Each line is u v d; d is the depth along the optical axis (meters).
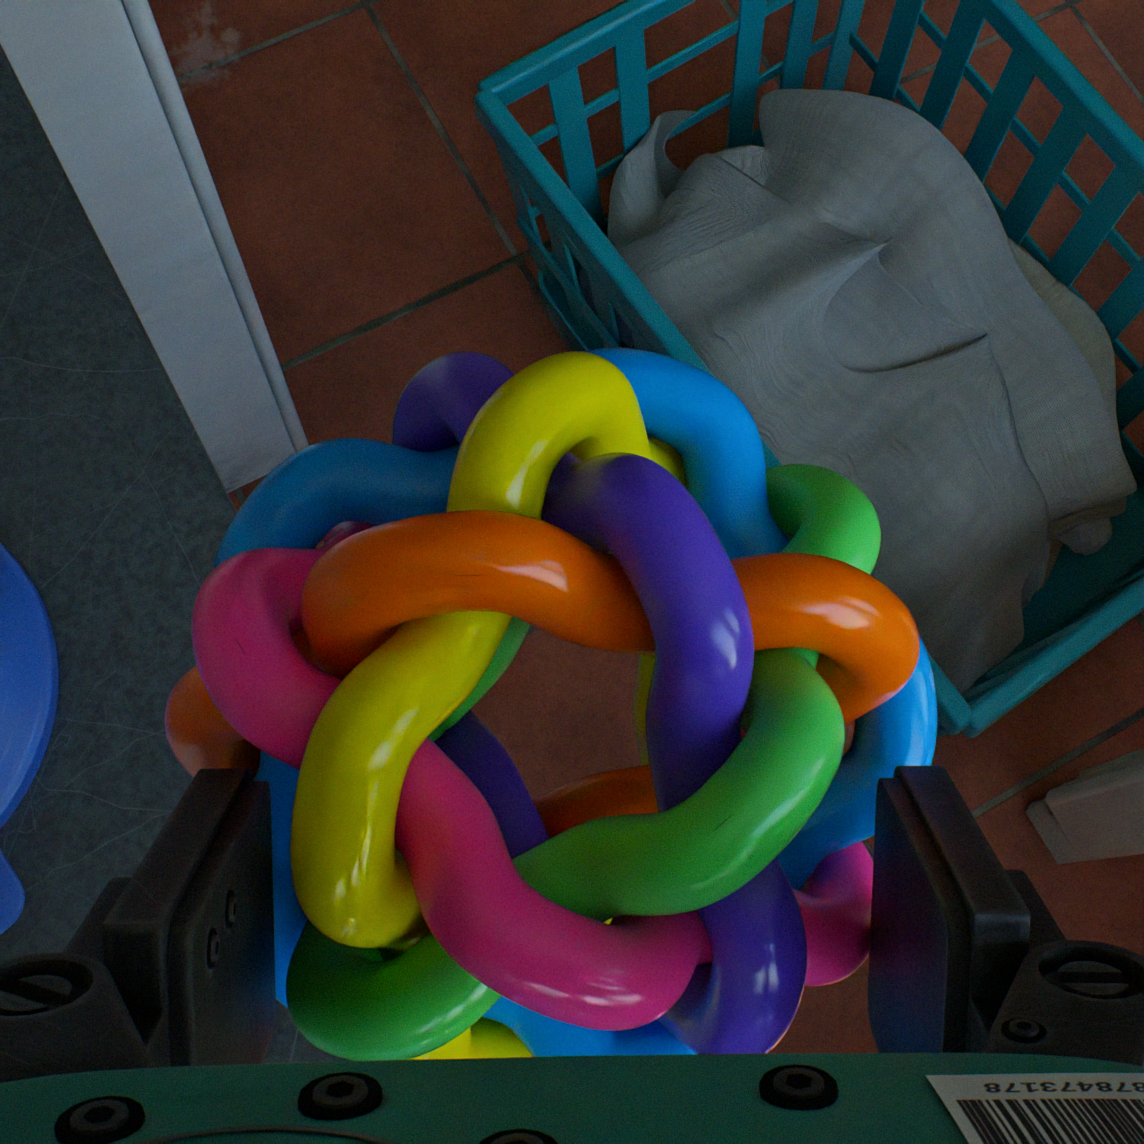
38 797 0.429
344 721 0.156
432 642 0.164
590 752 1.299
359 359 1.405
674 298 1.230
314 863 0.156
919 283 1.227
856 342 1.237
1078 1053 0.130
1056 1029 0.133
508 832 0.213
